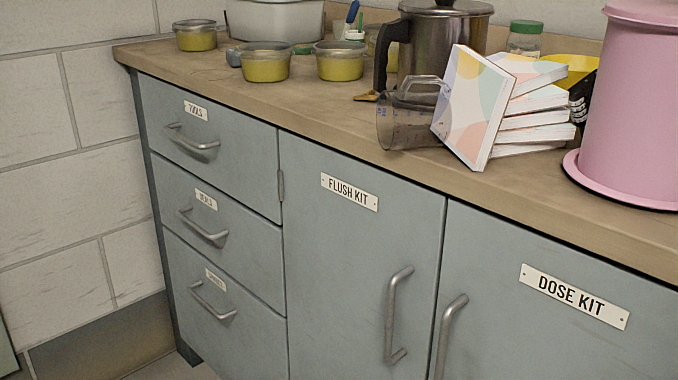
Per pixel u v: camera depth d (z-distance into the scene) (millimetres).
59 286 1274
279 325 1007
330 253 813
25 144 1118
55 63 1107
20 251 1184
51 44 1089
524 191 533
